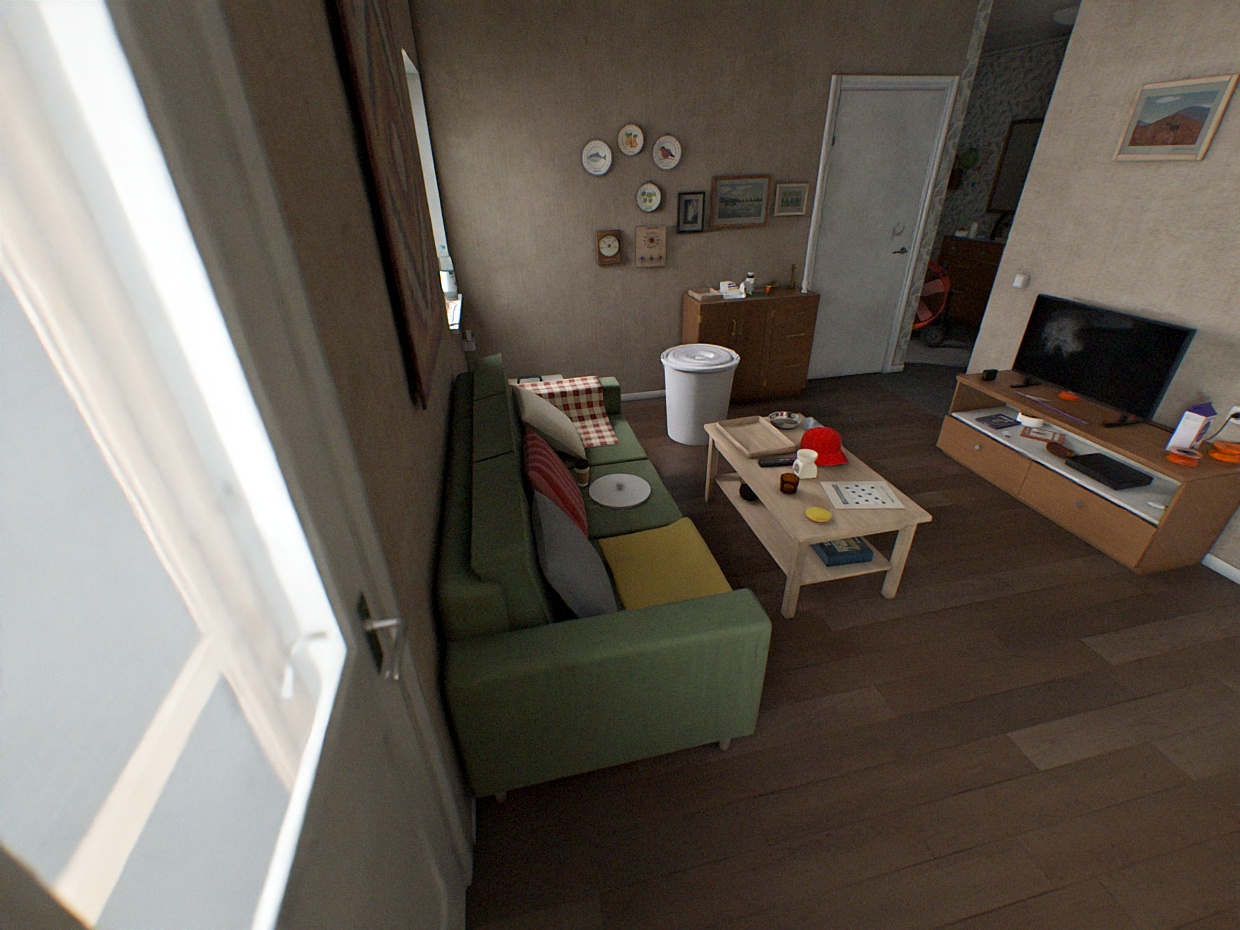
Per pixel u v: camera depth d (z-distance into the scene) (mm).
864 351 4540
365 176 1217
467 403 2329
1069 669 1982
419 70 3018
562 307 3811
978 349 3486
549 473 1857
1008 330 3264
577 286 3765
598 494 2241
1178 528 2296
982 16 3522
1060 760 1688
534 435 2044
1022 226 3098
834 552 2254
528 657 1332
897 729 1790
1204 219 2312
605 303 3865
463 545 1467
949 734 1771
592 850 1495
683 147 3498
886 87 3588
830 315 4309
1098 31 2608
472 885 1429
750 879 1428
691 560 1855
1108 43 2574
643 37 3173
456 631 1368
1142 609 2231
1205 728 1771
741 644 1425
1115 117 2584
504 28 3013
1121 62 2532
